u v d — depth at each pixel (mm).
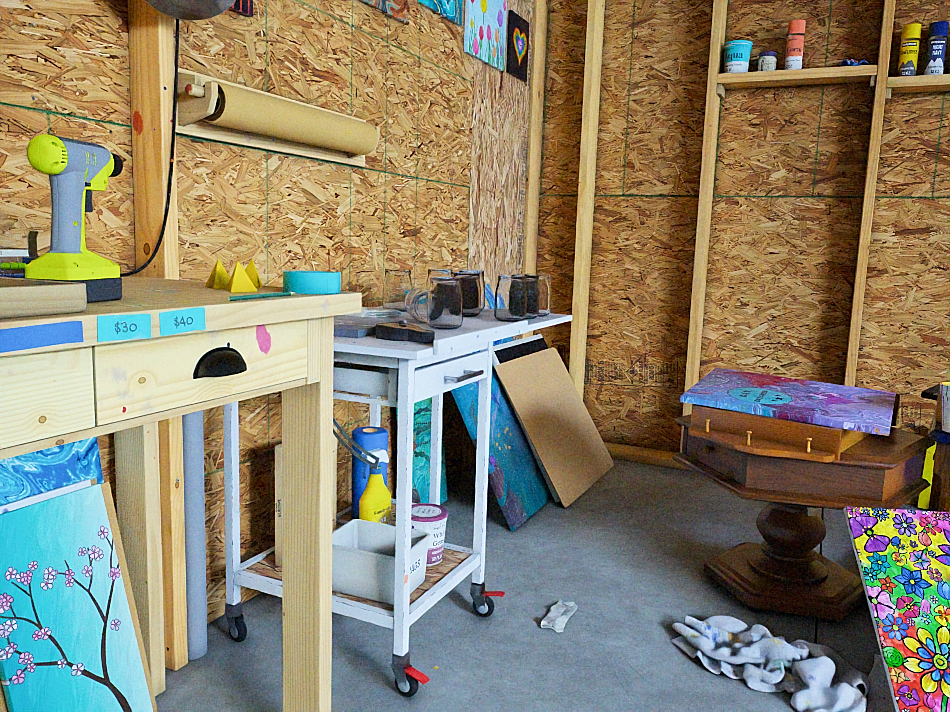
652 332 3574
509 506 2664
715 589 2243
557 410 3232
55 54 1429
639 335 3602
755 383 2224
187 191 1747
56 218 984
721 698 1700
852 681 1707
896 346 3148
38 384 853
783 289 3308
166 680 1697
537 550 2483
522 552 2463
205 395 1086
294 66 2040
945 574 1771
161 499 1684
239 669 1749
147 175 1589
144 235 1612
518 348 3201
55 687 1360
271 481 2112
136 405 978
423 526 1903
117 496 1599
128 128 1588
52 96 1431
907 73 2932
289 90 2031
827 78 3041
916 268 3085
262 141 1928
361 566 1726
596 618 2045
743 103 3289
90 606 1446
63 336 839
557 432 3130
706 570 2309
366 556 1716
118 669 1473
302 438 1369
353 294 1341
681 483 3240
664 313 3540
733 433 2003
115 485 1641
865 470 1901
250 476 2031
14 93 1366
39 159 946
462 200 3017
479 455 1967
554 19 3599
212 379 1095
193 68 1730
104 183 1045
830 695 1685
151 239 1605
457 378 1680
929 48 2899
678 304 3507
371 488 1999
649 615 2071
